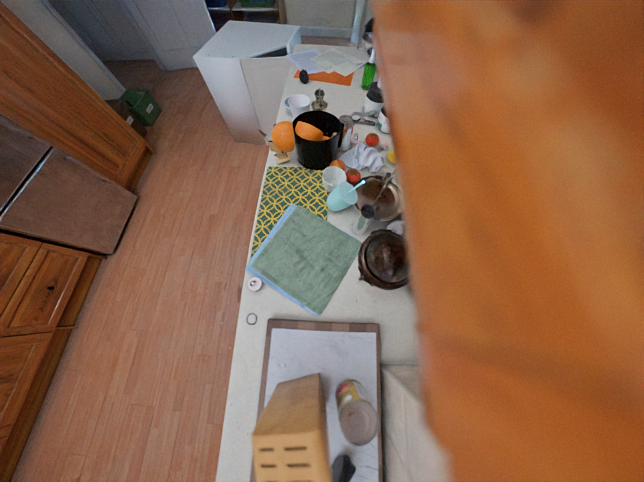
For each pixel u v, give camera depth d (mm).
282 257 558
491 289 51
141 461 984
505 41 50
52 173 1018
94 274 1374
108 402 1083
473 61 58
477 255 57
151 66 2496
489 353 51
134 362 1176
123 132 1486
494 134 51
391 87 140
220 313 1323
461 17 65
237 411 421
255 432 240
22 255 951
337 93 872
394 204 619
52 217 1032
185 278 1403
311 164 657
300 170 682
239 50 1220
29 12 1163
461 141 65
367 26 1714
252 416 418
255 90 1378
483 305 54
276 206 625
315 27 2792
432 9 82
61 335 1164
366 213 496
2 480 881
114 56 2492
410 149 108
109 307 1297
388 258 419
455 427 59
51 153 1007
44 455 962
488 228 53
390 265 417
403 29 116
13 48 853
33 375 988
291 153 685
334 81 910
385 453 374
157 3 1835
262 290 530
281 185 656
